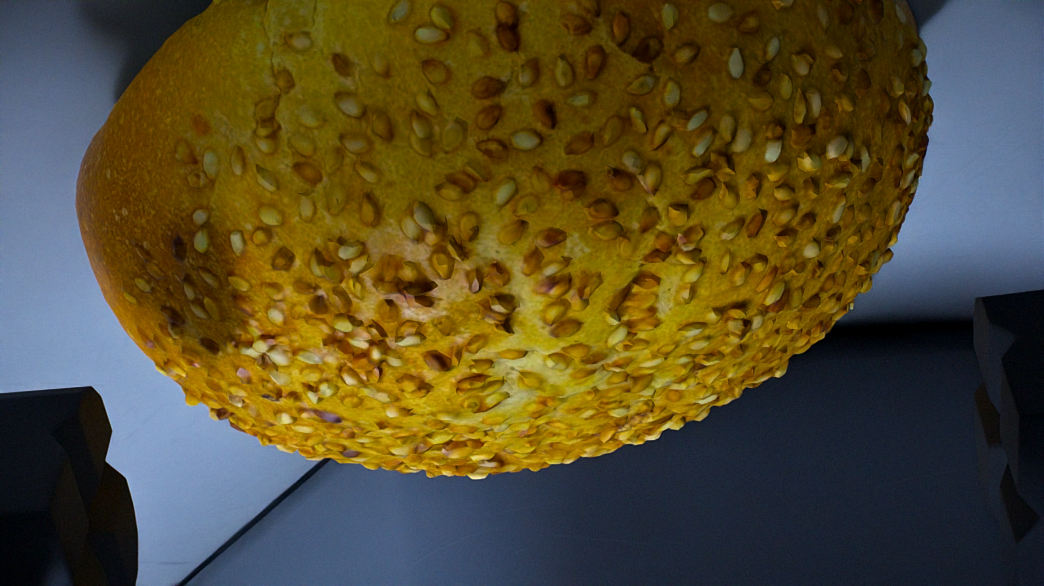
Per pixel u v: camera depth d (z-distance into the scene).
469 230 0.153
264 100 0.155
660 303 0.161
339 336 0.161
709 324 0.165
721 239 0.159
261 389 0.171
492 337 0.160
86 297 0.231
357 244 0.154
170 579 0.373
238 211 0.158
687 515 0.276
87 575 0.152
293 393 0.169
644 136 0.152
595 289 0.157
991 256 0.288
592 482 0.273
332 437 0.176
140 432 0.284
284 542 0.320
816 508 0.285
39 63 0.176
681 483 0.278
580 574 0.267
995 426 0.153
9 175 0.196
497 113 0.150
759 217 0.159
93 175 0.173
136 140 0.164
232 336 0.166
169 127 0.161
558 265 0.155
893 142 0.169
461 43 0.149
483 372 0.164
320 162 0.153
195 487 0.316
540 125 0.150
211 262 0.162
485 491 0.272
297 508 0.316
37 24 0.169
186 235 0.163
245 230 0.158
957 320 0.316
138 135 0.164
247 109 0.155
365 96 0.151
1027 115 0.237
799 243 0.164
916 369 0.304
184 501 0.323
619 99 0.151
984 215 0.269
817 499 0.286
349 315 0.159
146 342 0.177
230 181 0.157
